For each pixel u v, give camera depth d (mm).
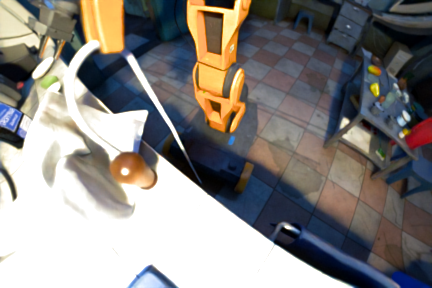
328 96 1395
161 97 1411
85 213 138
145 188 216
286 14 2359
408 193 776
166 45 1900
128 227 193
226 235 189
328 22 2065
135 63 154
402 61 1268
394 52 1338
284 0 1967
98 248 139
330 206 903
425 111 1174
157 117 1293
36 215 170
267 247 180
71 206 129
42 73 387
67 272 147
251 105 1118
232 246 183
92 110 261
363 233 784
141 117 279
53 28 235
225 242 185
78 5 251
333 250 236
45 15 215
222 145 959
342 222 844
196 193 218
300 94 1405
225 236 189
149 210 206
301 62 1674
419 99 1308
